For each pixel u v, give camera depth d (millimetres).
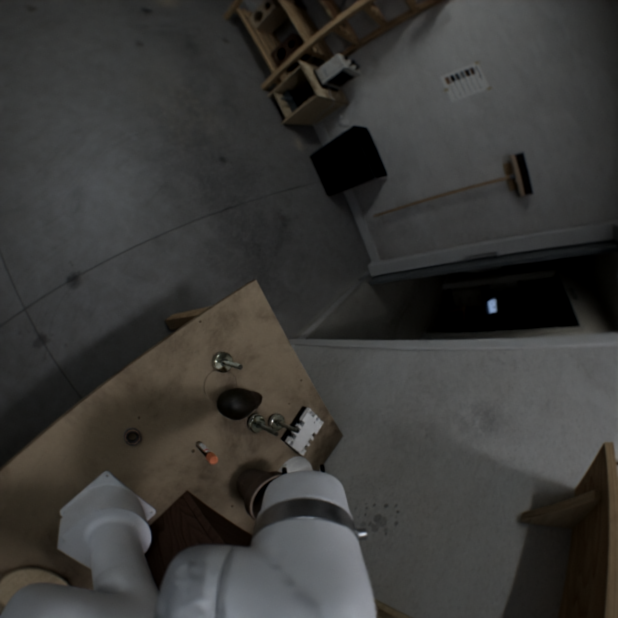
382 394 813
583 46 469
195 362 424
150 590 132
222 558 88
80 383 726
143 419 340
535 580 166
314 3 1178
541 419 432
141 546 208
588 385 406
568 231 1109
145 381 353
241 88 1377
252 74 1449
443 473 467
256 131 1470
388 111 1526
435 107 1321
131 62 804
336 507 140
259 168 1479
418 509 417
